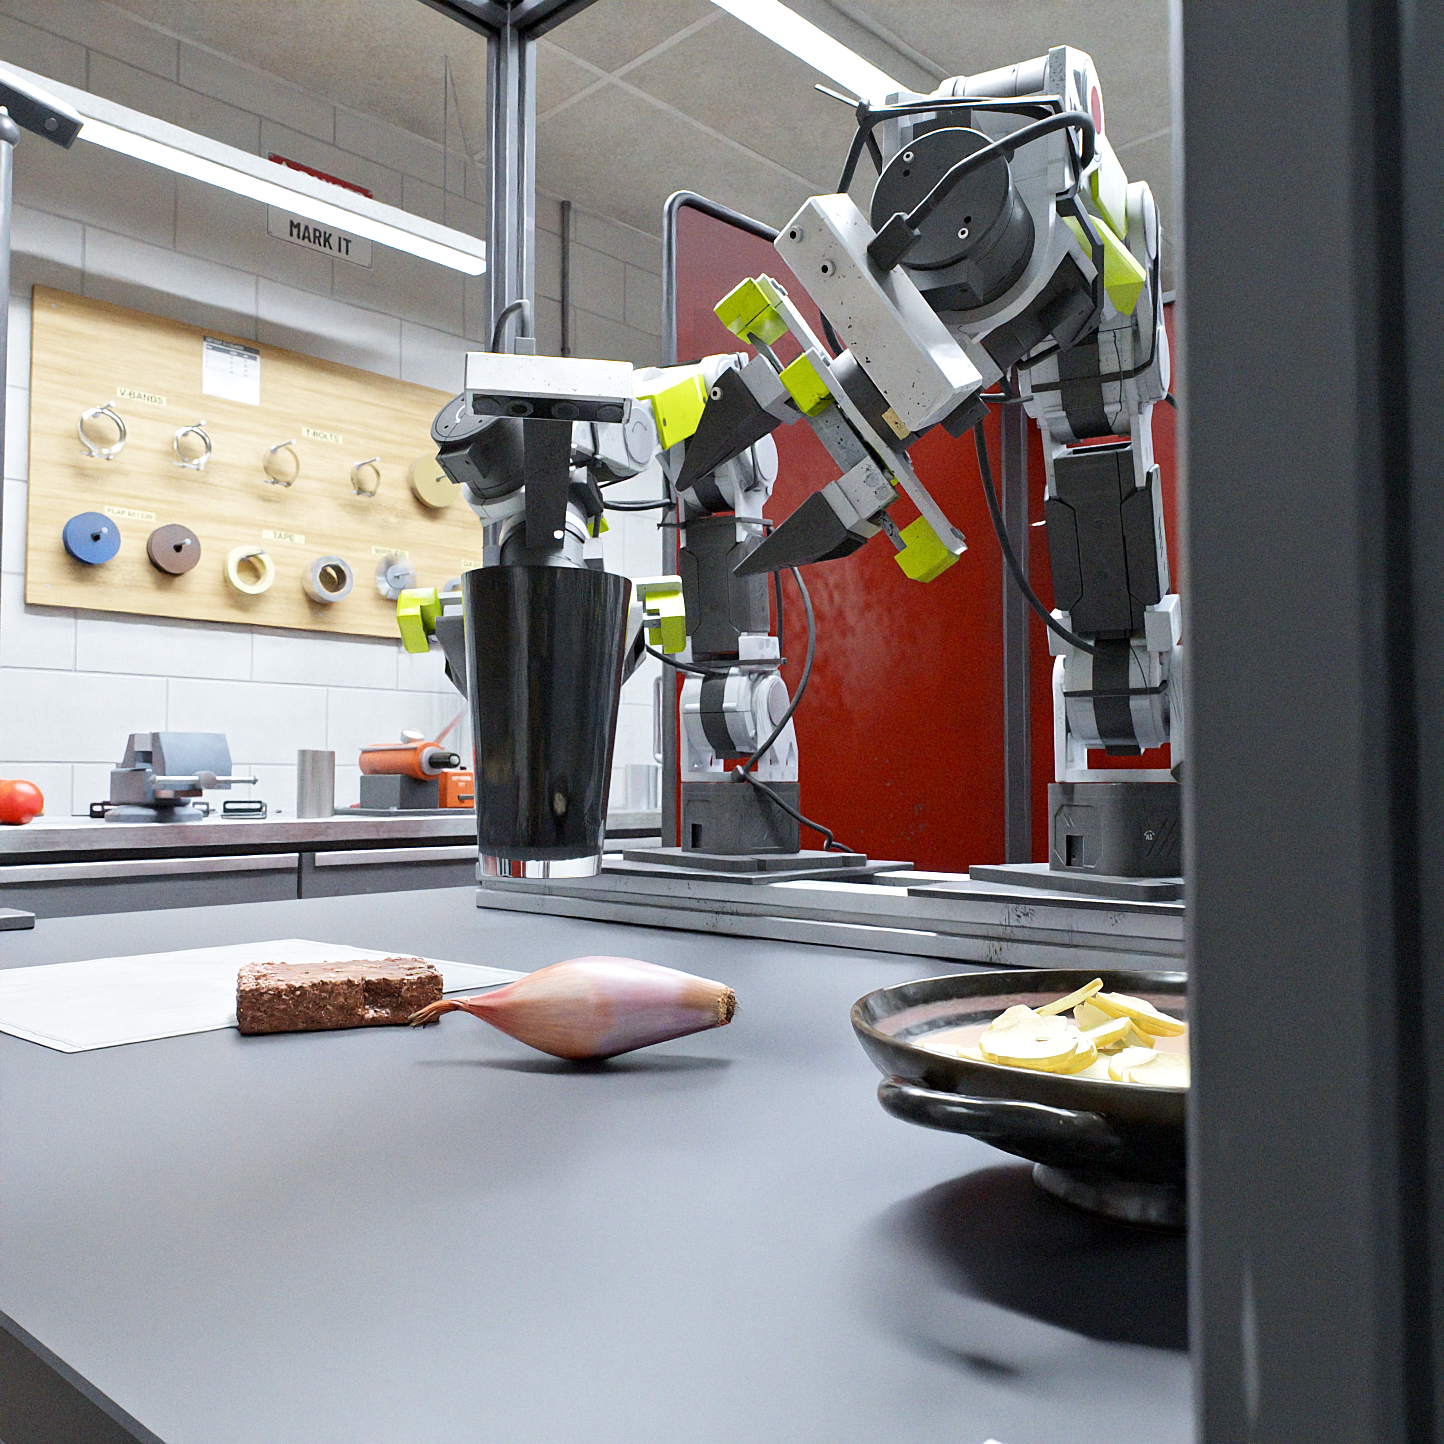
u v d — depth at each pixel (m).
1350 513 0.091
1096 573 0.758
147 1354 0.249
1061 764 0.798
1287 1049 0.092
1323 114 0.093
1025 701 2.420
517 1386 0.235
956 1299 0.275
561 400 0.673
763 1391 0.233
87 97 2.398
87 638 2.790
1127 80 3.160
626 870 0.973
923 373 0.452
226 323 3.043
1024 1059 0.317
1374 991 0.089
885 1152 0.384
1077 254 0.534
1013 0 2.836
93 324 2.798
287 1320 0.264
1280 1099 0.093
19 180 2.717
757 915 0.907
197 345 2.967
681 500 1.007
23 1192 0.346
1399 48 0.098
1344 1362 0.089
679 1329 0.260
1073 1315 0.267
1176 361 0.101
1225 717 0.096
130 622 2.858
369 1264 0.295
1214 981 0.096
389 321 3.370
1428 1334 0.093
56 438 2.735
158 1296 0.277
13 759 2.674
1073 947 0.738
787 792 1.010
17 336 2.705
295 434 3.140
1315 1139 0.091
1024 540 2.436
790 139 3.450
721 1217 0.327
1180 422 0.100
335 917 1.044
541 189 3.733
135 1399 0.231
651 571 4.042
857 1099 0.447
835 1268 0.292
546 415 0.686
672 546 1.837
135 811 2.299
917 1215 0.328
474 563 3.519
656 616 0.729
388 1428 0.220
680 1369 0.242
